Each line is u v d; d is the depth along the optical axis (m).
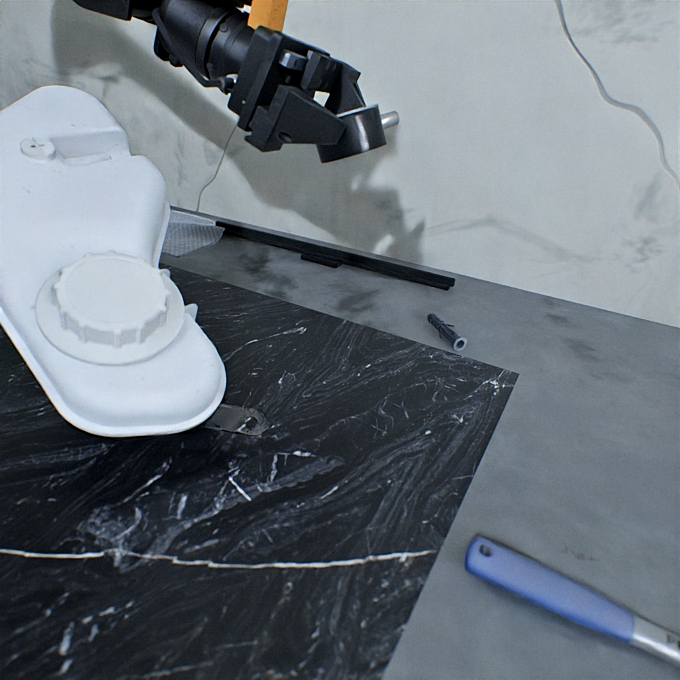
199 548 0.283
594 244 0.590
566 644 0.247
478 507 0.321
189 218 0.829
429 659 0.238
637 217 0.555
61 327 0.302
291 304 0.562
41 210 0.344
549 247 0.618
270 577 0.269
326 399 0.411
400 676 0.231
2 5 0.921
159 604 0.253
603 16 0.494
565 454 0.369
